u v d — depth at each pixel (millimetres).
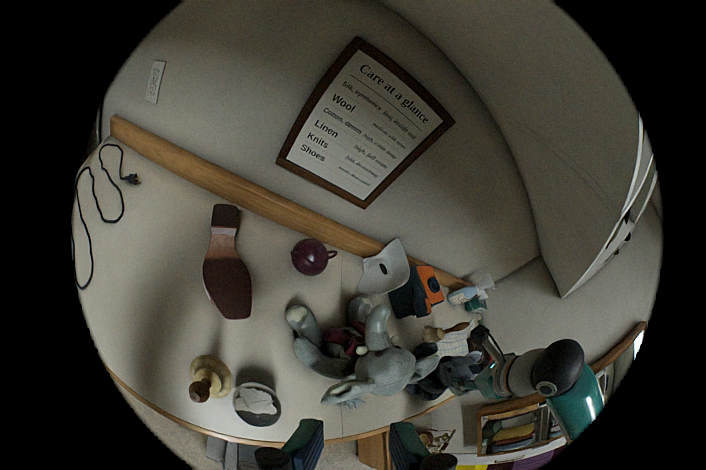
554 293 595
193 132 237
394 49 190
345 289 459
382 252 540
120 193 118
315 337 296
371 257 536
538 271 732
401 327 497
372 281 509
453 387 284
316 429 51
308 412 213
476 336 208
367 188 399
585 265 174
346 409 255
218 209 295
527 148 221
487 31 68
